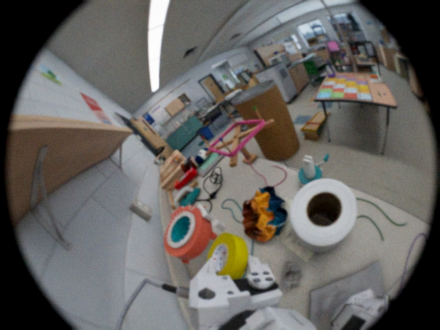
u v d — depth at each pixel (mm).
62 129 87
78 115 407
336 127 1169
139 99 3709
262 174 513
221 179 668
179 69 3939
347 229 127
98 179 376
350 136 940
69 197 174
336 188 190
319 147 1206
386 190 378
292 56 2808
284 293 173
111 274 149
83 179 280
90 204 254
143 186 783
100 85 1247
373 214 137
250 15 1713
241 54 5543
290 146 1318
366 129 778
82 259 105
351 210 141
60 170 132
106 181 426
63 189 161
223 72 8986
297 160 1321
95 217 243
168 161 1544
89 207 242
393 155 381
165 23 987
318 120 1372
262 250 298
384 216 104
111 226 285
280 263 241
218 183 635
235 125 659
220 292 57
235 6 1128
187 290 66
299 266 205
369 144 689
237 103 1158
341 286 91
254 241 334
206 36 2338
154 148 2913
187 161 903
